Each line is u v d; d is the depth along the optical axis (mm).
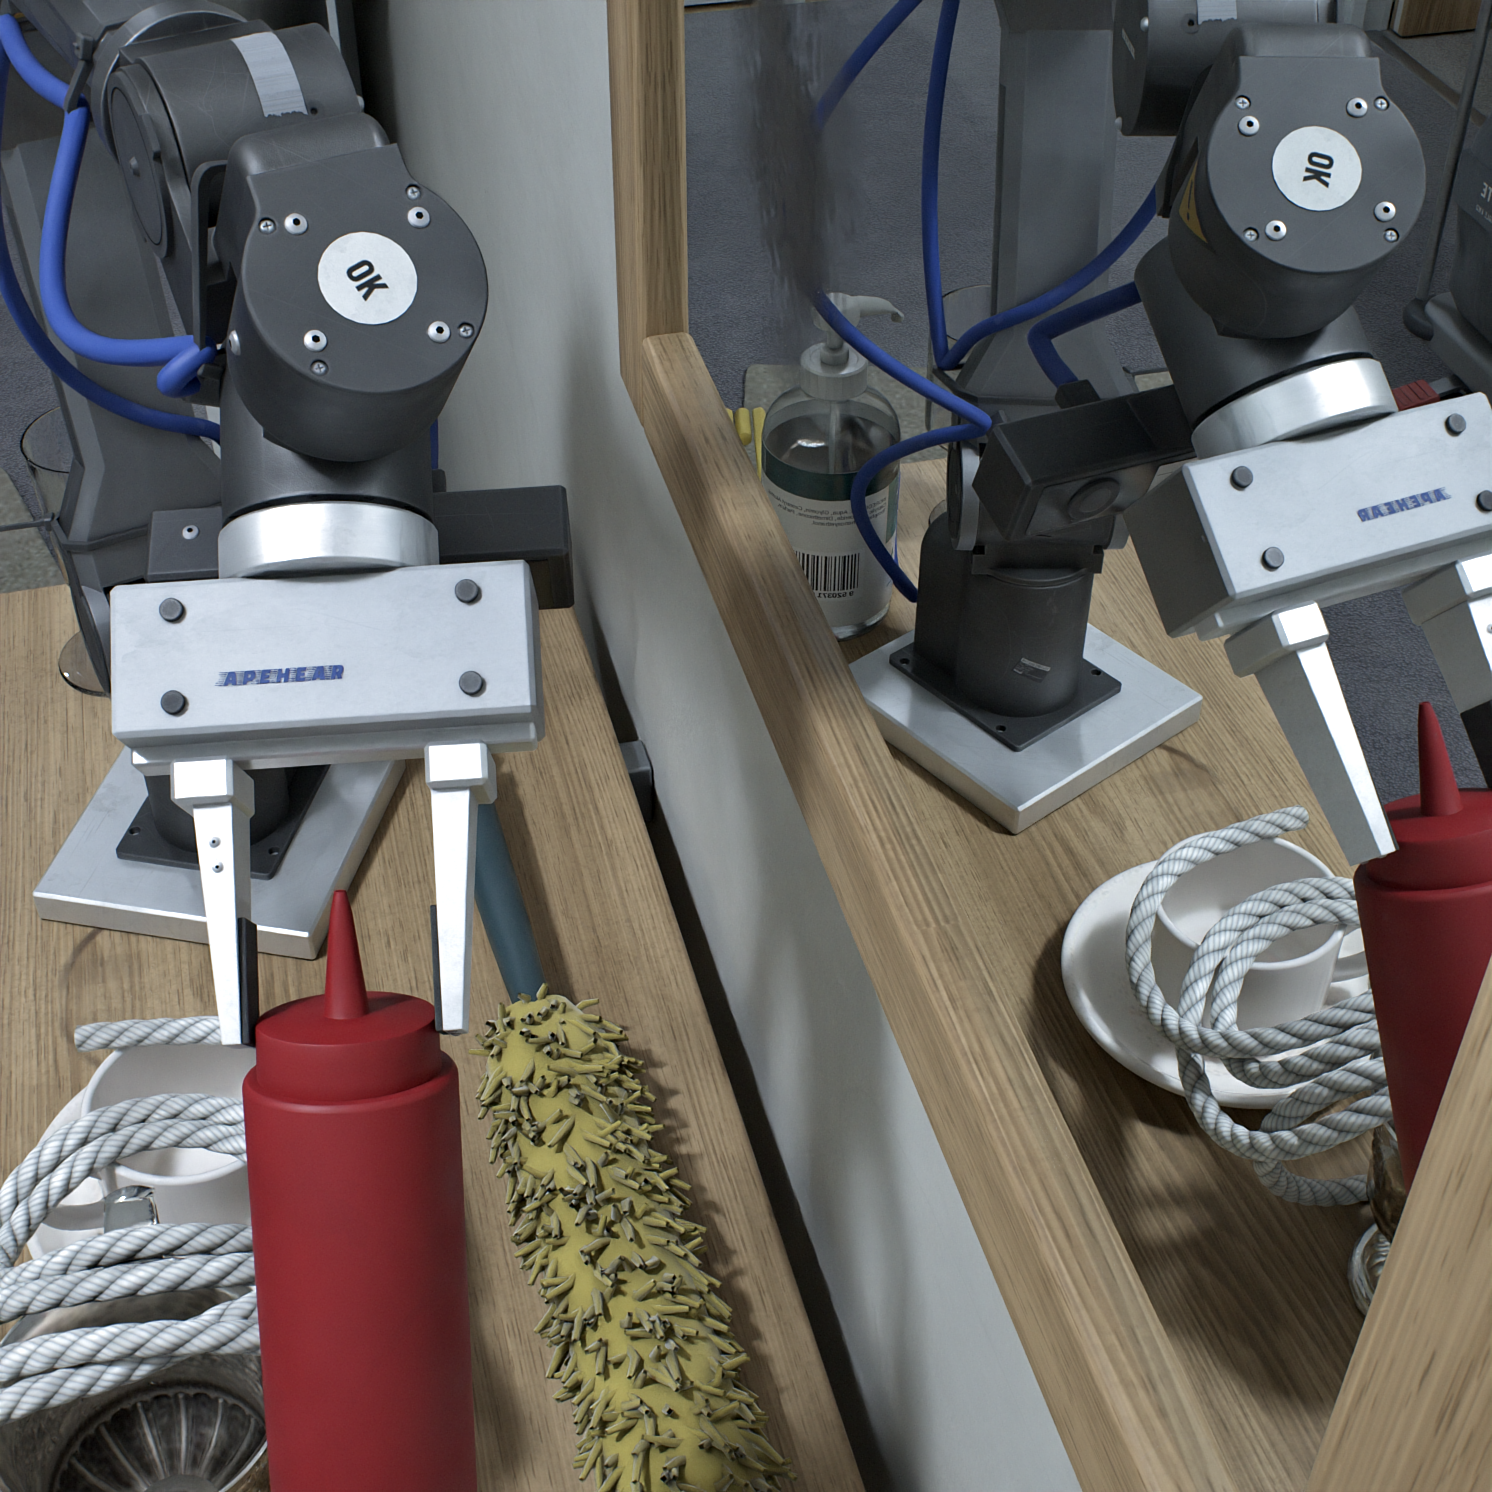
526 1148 843
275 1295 529
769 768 815
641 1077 912
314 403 498
